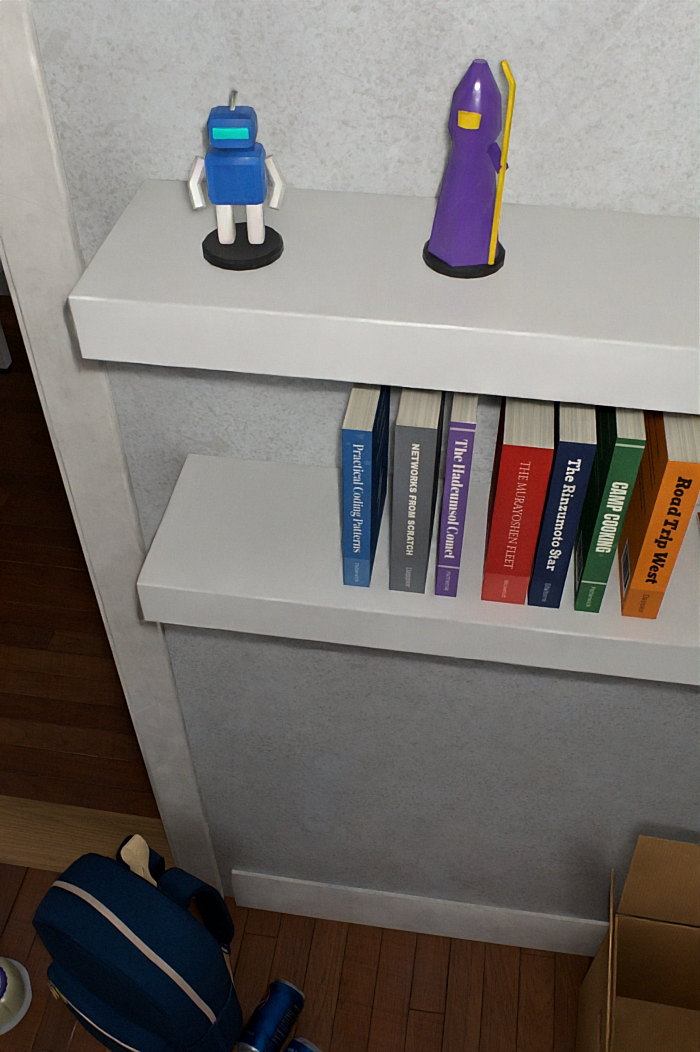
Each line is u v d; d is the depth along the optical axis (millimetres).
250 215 640
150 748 1327
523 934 1575
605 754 1200
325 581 827
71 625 2097
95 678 1999
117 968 1253
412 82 664
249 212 639
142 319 630
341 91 675
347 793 1361
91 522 1015
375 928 1635
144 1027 1355
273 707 1235
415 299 622
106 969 1261
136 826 1763
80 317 636
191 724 1293
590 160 683
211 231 684
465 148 592
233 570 835
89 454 945
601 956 1407
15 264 801
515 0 617
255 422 903
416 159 702
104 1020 1370
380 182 719
